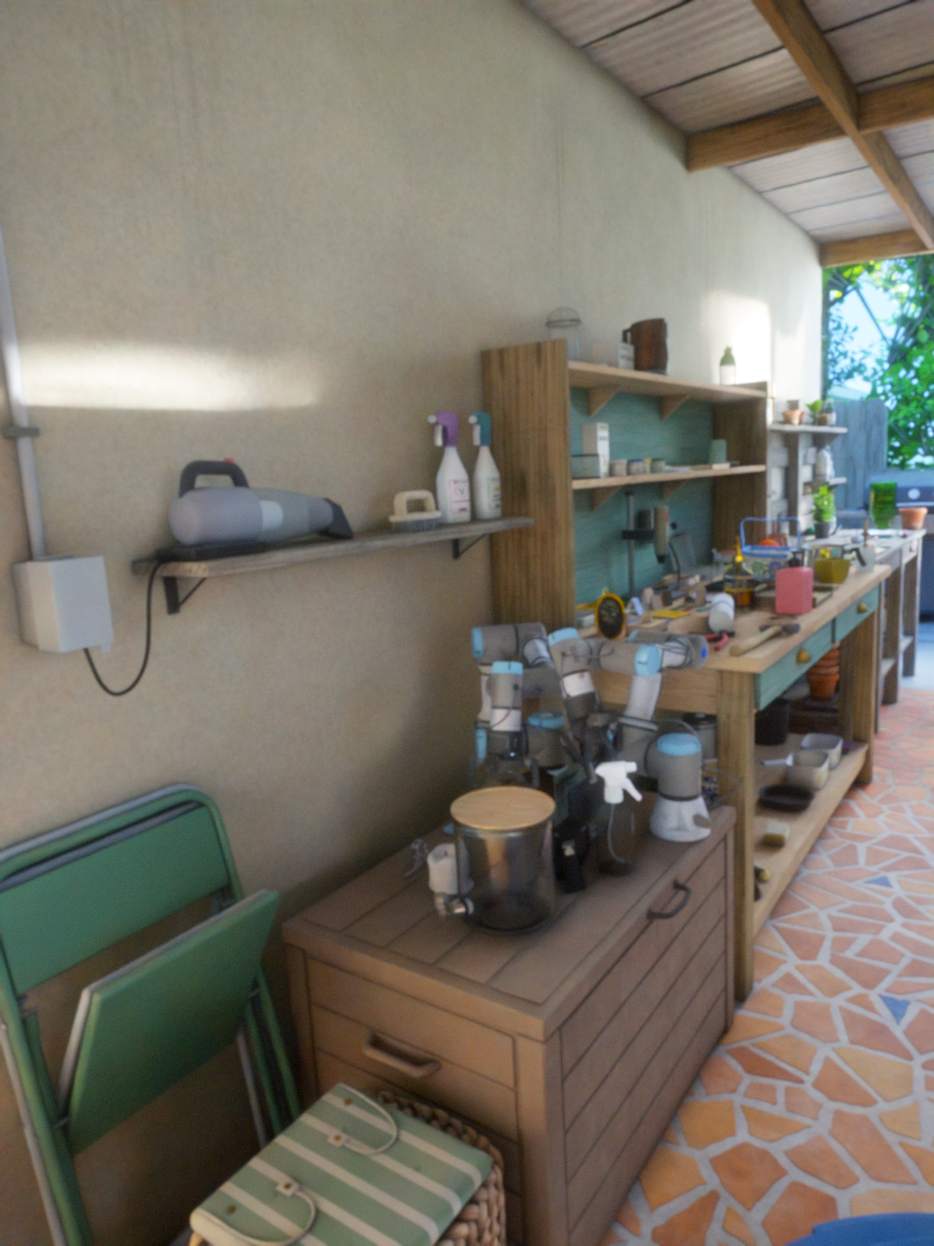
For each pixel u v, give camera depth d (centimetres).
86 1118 126.5
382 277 188.7
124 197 136.8
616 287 285.0
